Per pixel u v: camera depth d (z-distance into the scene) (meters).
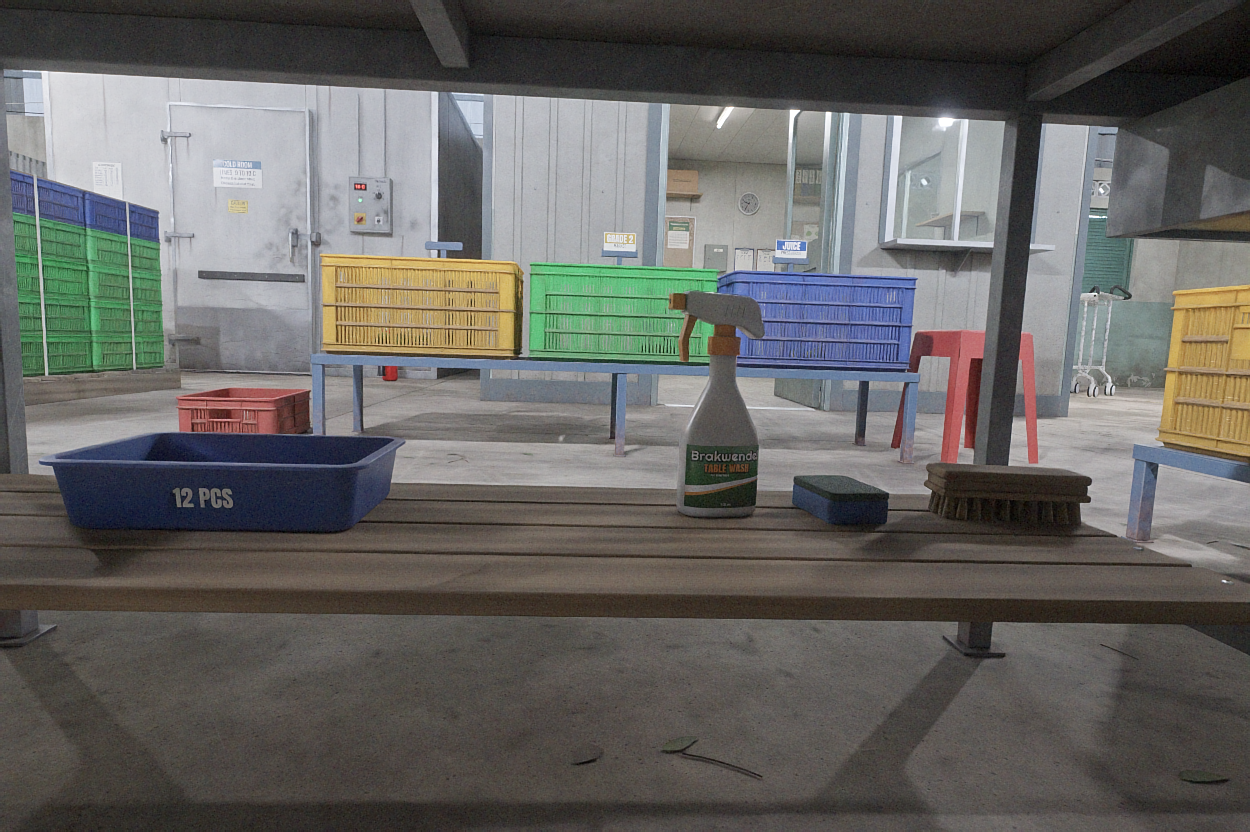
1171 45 0.759
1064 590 0.536
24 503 0.686
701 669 0.835
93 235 3.636
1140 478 1.465
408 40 0.784
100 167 5.561
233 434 0.758
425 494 0.782
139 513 0.602
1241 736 0.727
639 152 4.021
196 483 0.599
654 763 0.647
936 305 4.206
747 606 0.503
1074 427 3.746
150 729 0.674
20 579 0.486
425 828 0.552
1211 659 0.911
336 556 0.558
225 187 5.541
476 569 0.539
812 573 0.556
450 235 6.322
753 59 0.806
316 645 0.864
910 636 0.952
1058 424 3.876
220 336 5.670
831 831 0.564
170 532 0.607
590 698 0.759
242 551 0.563
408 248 5.755
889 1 0.683
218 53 0.776
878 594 0.514
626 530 0.663
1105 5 0.677
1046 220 4.185
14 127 7.897
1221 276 8.137
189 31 0.772
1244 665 0.897
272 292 5.652
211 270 5.608
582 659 0.851
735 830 0.561
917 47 0.785
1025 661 0.887
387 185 5.598
